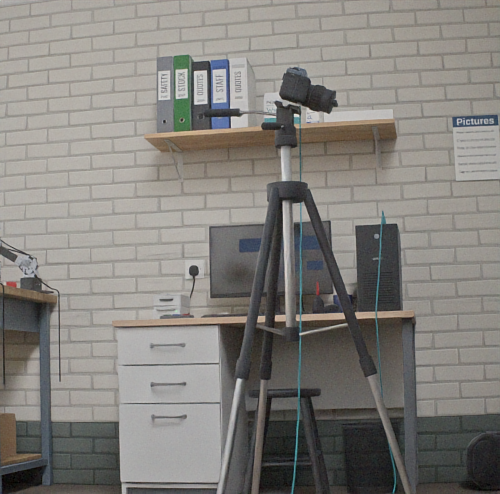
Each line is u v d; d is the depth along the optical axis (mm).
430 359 4427
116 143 4816
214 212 4687
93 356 4715
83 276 4768
